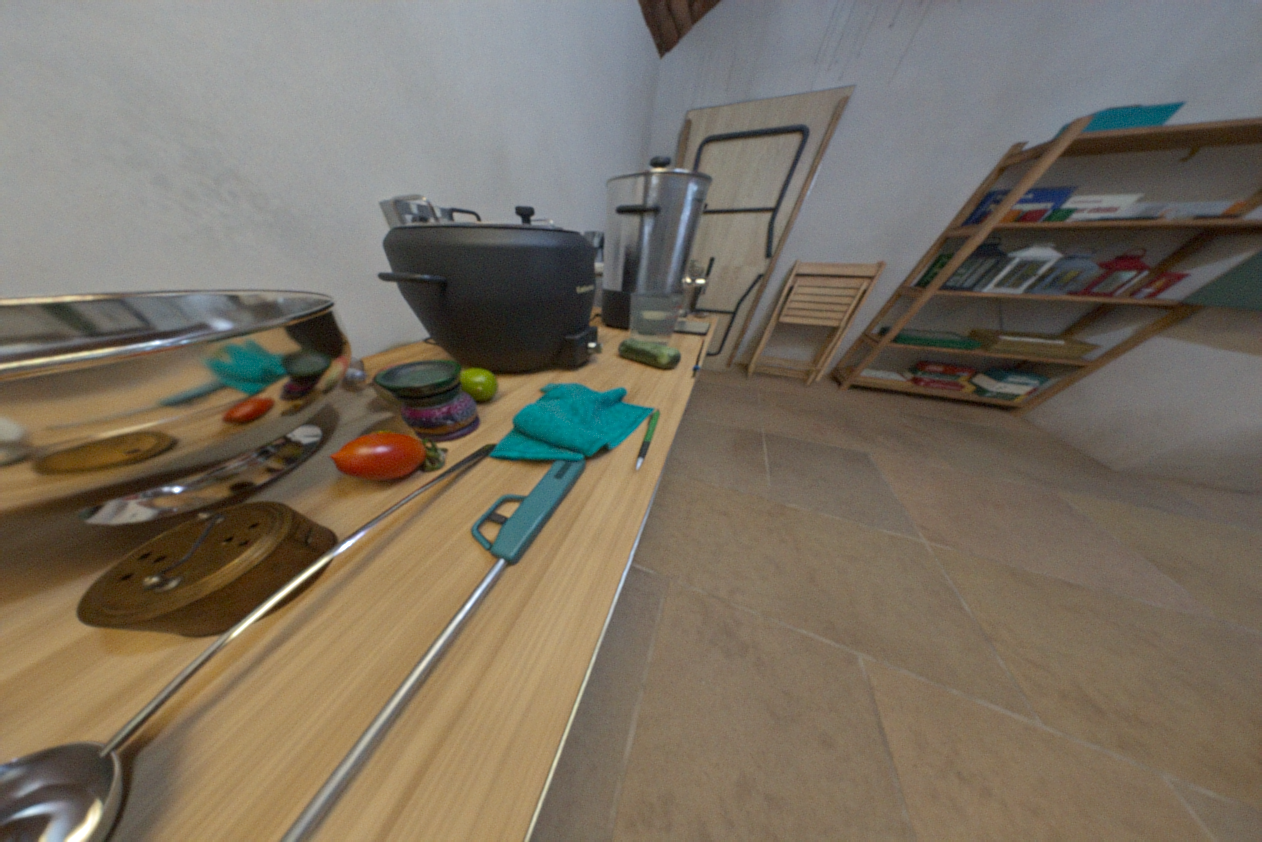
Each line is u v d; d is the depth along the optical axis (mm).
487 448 302
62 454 129
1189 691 584
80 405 125
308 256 497
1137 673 608
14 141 280
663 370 524
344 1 438
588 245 404
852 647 644
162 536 165
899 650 639
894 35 1133
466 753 122
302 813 103
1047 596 744
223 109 376
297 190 459
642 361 543
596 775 482
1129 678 601
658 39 1290
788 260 1742
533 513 215
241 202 414
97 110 308
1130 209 1191
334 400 406
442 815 109
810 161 1403
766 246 1645
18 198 289
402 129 558
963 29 1074
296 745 124
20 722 129
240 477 253
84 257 328
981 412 1621
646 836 432
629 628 671
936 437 1393
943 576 788
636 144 1473
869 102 1258
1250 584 777
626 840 429
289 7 396
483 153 727
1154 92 1020
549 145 924
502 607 172
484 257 323
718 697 568
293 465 279
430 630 162
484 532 218
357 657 151
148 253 362
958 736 525
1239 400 971
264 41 387
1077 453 1291
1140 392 1191
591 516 233
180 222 375
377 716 124
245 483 252
